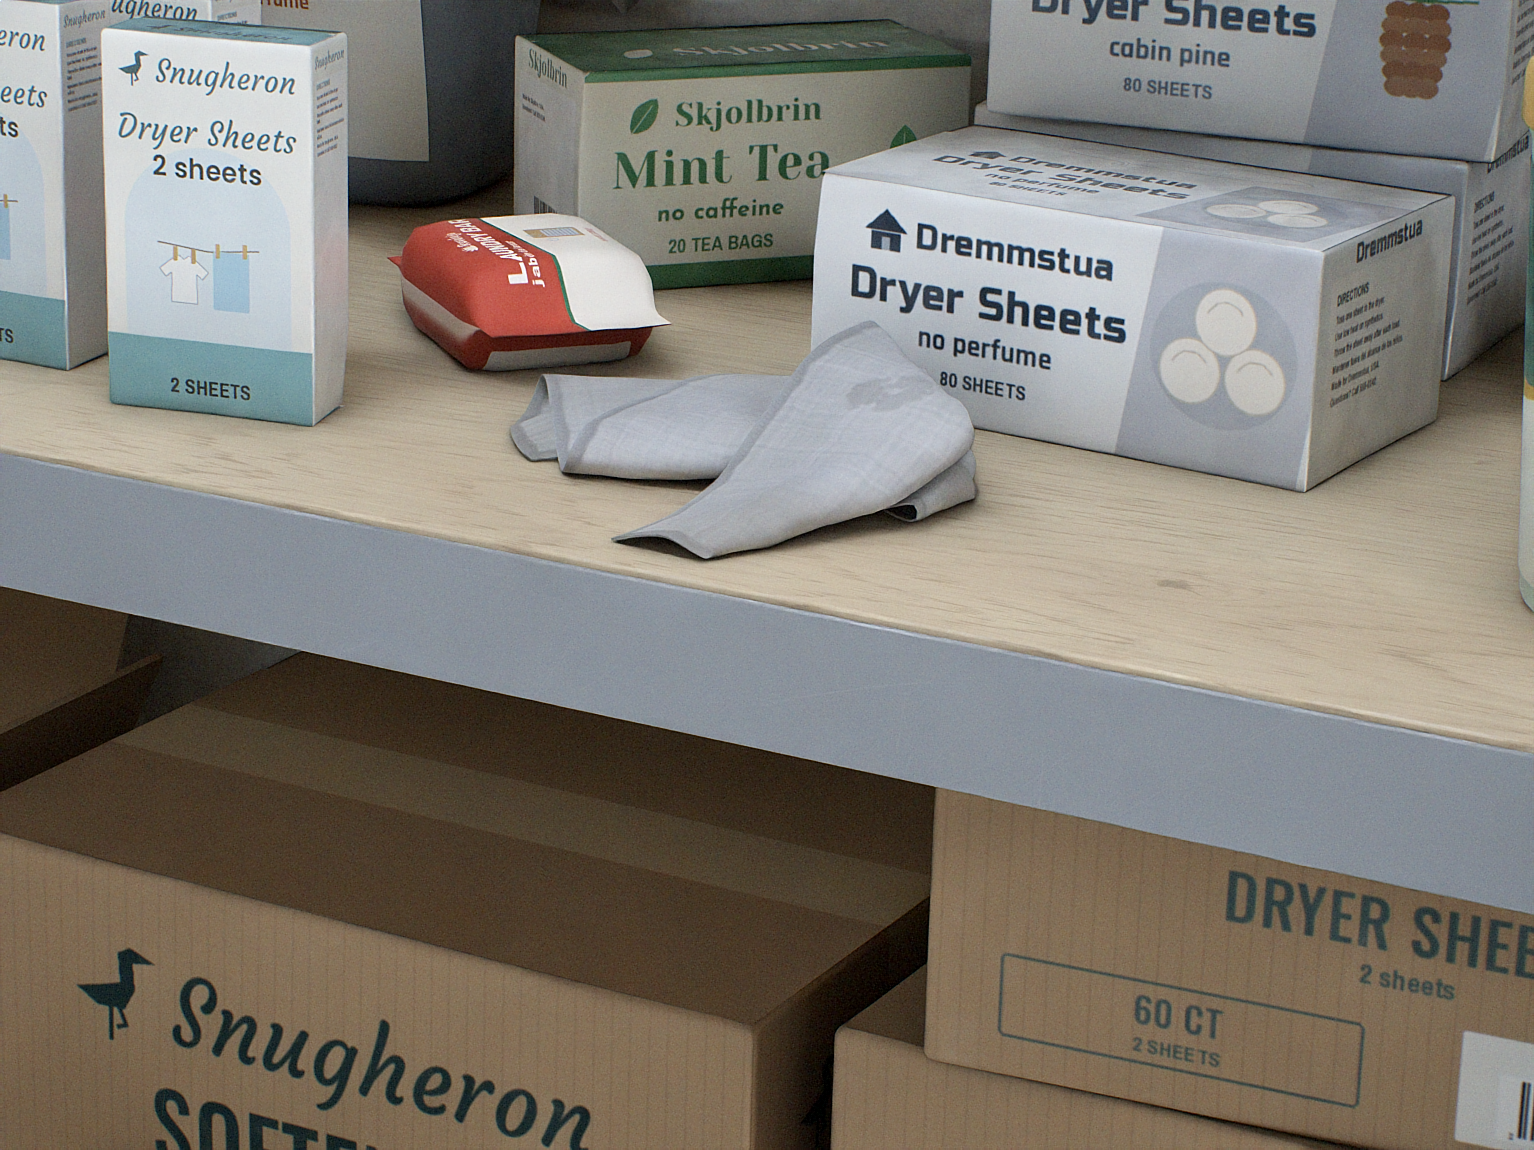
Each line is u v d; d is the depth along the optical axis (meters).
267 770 1.452
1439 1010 1.154
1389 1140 1.173
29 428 1.148
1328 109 1.231
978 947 1.211
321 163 1.138
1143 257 1.130
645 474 1.107
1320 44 1.225
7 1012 1.405
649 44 1.340
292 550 1.088
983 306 1.162
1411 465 1.152
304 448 1.136
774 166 1.325
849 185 1.177
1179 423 1.137
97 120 1.199
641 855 1.384
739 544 1.049
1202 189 1.172
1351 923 1.158
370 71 1.403
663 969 1.291
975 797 1.197
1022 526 1.084
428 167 1.416
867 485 1.065
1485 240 1.251
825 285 1.189
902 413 1.082
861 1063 1.251
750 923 1.329
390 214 1.421
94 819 1.401
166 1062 1.373
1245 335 1.119
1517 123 1.241
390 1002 1.319
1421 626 1.012
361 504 1.086
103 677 1.607
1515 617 1.021
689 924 1.327
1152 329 1.134
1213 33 1.237
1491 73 1.209
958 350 1.171
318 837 1.391
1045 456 1.150
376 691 1.538
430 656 1.075
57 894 1.379
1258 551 1.069
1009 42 1.262
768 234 1.332
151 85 1.140
